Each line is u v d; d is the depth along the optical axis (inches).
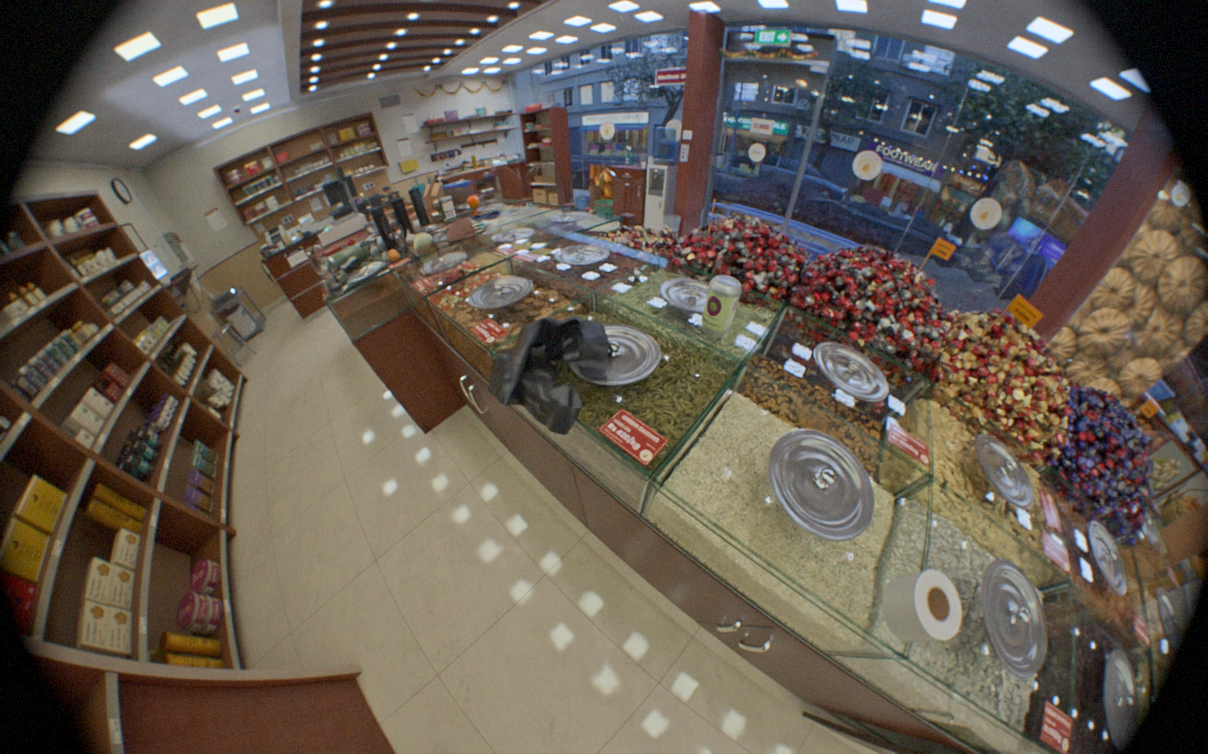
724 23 67.06
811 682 18.04
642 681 31.09
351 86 91.11
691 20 64.10
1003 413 14.84
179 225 61.92
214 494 41.15
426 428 59.28
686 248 32.30
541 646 34.43
